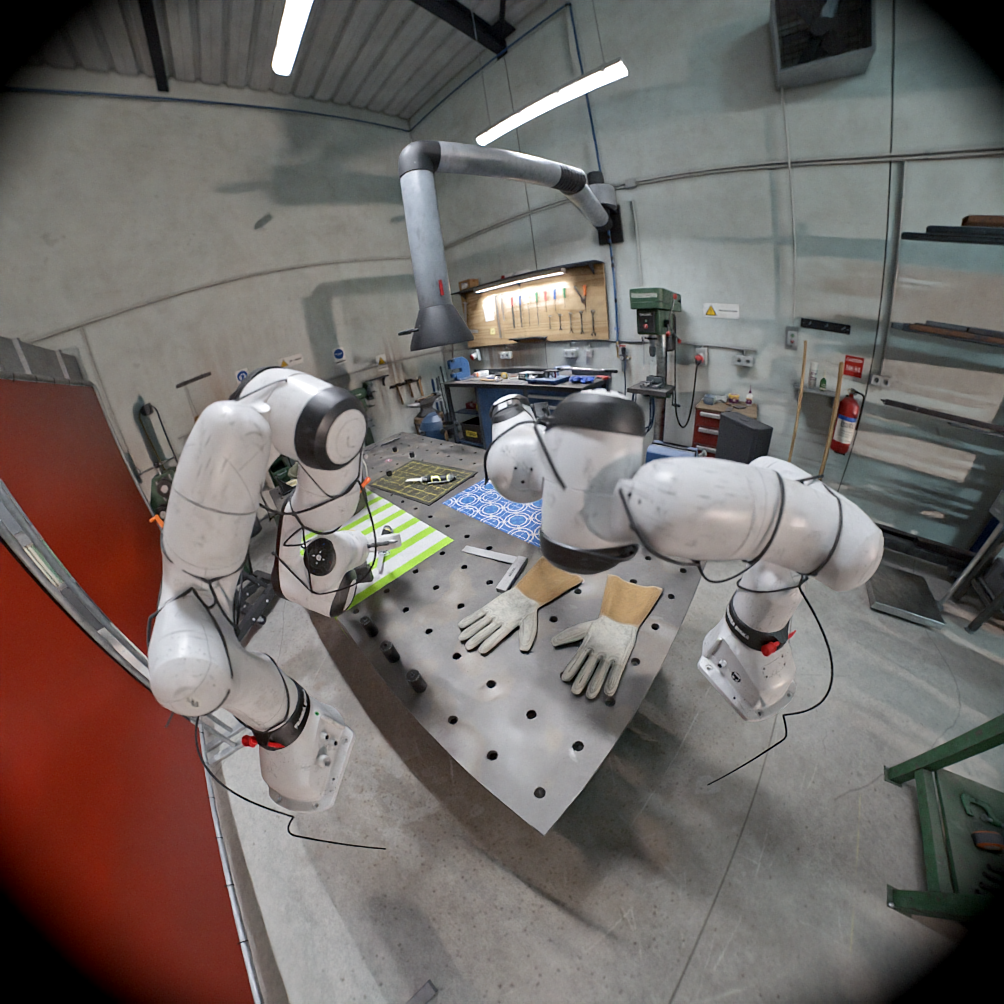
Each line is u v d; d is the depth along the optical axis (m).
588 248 2.348
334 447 0.321
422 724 0.460
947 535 1.042
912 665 0.685
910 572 1.092
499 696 0.503
